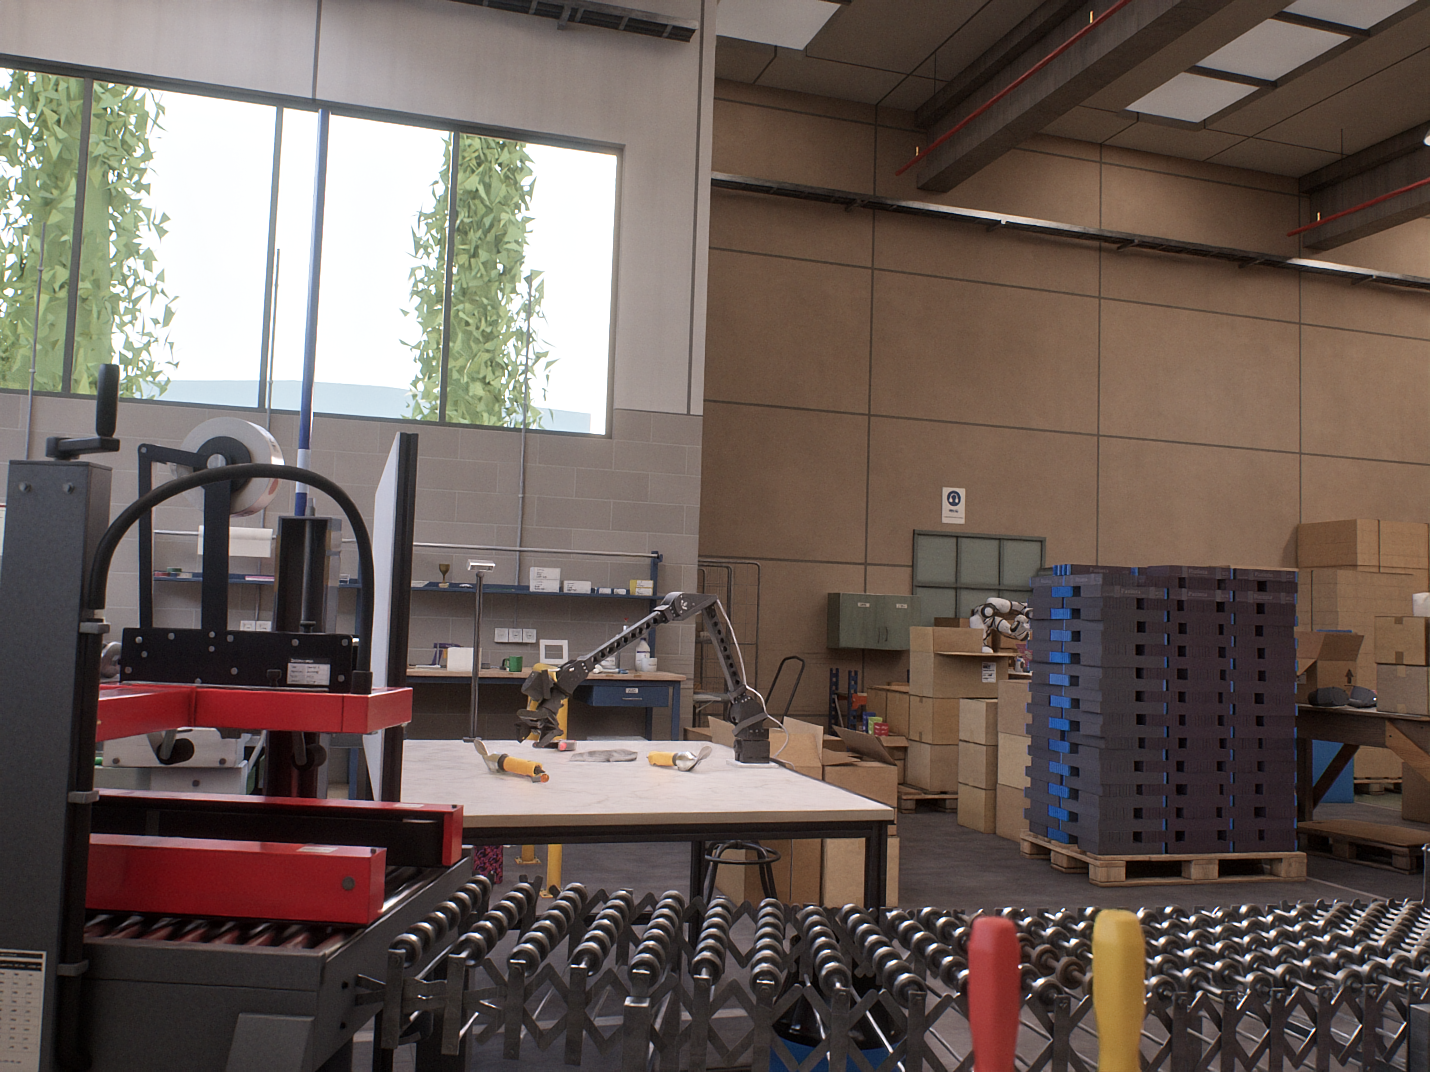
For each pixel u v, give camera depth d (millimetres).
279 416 7456
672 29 8208
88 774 1595
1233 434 12733
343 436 7562
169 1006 1615
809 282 11393
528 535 7869
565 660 7552
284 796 2489
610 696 7253
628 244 8182
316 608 2513
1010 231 12071
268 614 7372
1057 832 6411
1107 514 12216
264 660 2001
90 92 7310
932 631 8268
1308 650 7544
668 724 8073
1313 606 10109
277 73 7568
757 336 11207
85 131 7289
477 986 4070
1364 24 10032
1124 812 6082
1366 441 13257
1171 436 12500
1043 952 1957
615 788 3122
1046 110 9908
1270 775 6306
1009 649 11240
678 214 8299
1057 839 6407
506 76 7999
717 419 11045
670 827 2777
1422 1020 1876
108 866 1783
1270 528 12805
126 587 7146
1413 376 13510
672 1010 2218
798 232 11389
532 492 7893
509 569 7820
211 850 1775
